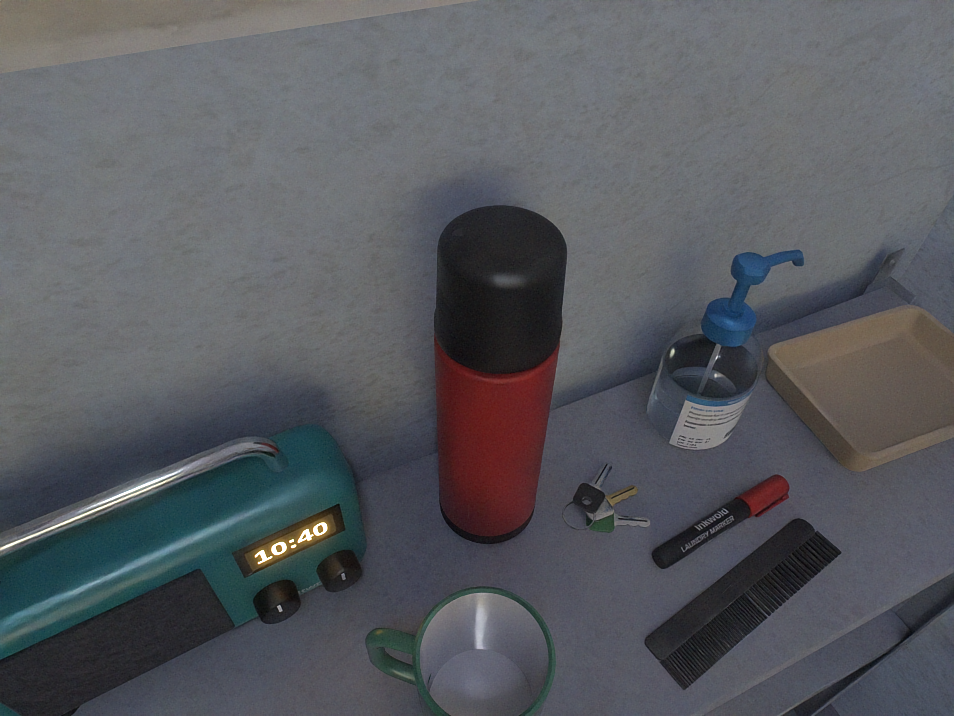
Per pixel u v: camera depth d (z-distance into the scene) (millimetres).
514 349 368
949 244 735
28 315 362
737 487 567
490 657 463
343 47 338
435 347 404
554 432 601
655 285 593
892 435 603
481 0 352
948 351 651
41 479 443
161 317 399
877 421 613
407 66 359
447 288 356
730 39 442
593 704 450
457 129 399
